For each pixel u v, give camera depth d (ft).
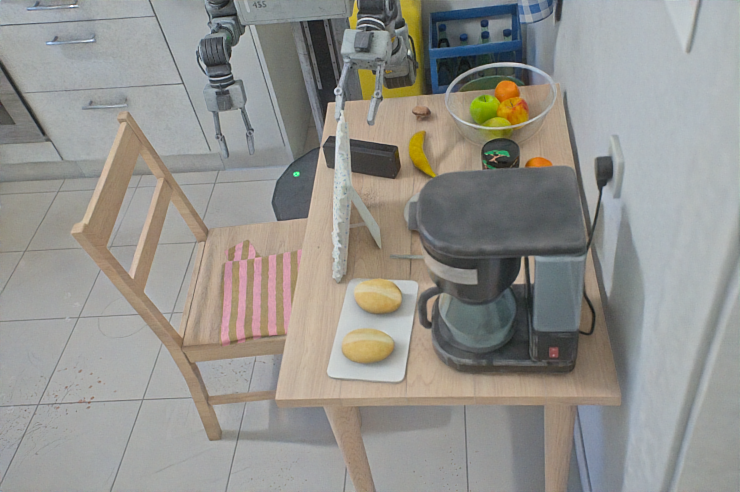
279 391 4.347
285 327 5.859
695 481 3.184
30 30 8.261
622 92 3.826
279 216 7.804
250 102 8.723
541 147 5.542
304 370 4.425
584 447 6.185
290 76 9.404
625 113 3.769
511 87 5.700
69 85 8.751
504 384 4.168
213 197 9.487
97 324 8.236
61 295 8.630
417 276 4.817
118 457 7.035
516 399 4.130
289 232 6.679
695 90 2.614
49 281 8.820
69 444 7.218
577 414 6.394
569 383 4.121
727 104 2.163
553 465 5.042
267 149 9.515
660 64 3.067
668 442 3.112
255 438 6.944
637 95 3.491
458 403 4.207
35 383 7.793
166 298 8.358
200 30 8.077
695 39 2.603
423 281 4.780
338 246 4.618
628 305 3.931
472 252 3.478
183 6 7.888
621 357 4.231
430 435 6.706
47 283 8.802
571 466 6.344
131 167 5.790
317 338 4.578
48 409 7.540
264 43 8.310
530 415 6.711
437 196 3.757
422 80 9.627
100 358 7.893
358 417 6.722
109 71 8.562
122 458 7.020
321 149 5.912
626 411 4.207
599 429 5.277
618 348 4.303
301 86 9.978
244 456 6.834
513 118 5.567
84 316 8.348
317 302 4.783
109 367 7.791
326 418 6.977
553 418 4.602
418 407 6.918
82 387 7.664
